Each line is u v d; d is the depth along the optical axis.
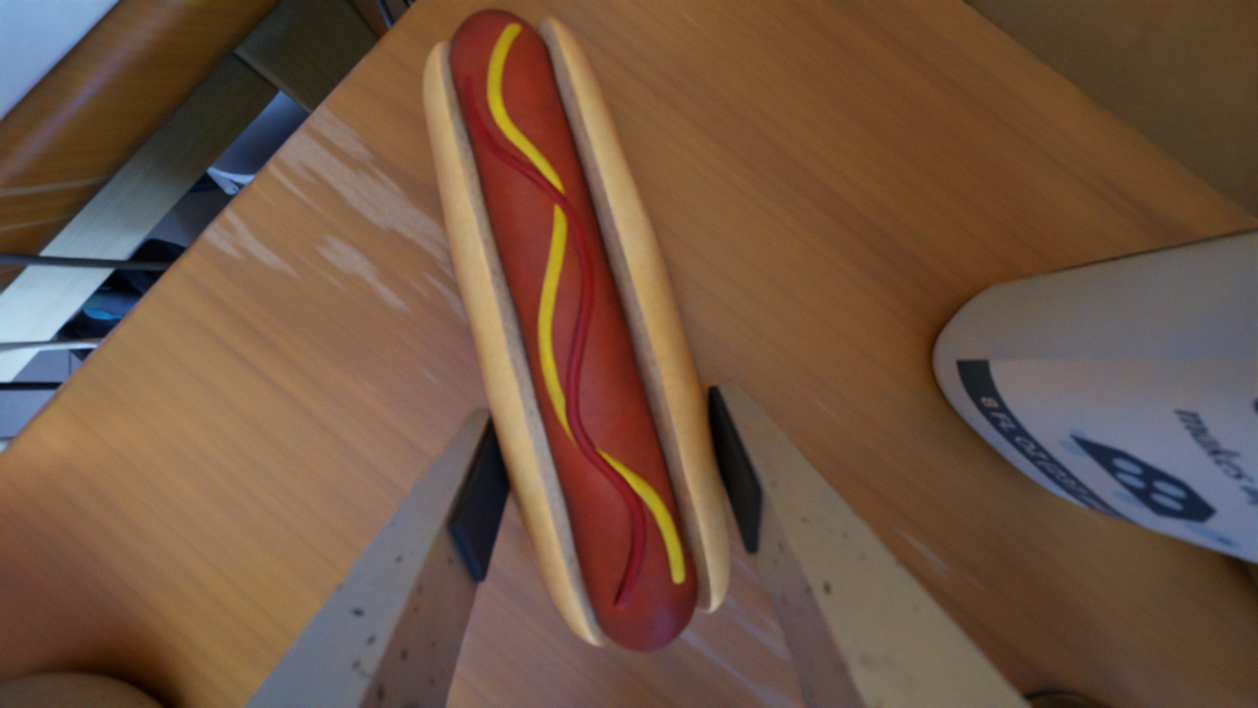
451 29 0.116
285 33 0.249
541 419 0.085
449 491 0.072
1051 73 0.118
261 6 0.185
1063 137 0.116
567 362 0.079
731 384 0.093
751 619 0.106
